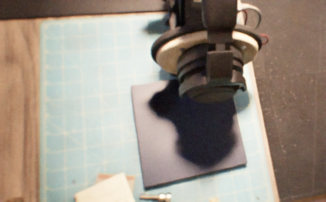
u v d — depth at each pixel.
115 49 0.503
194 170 0.459
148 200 0.445
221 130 0.485
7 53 0.469
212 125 0.485
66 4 0.509
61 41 0.489
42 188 0.422
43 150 0.437
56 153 0.439
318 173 1.274
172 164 0.455
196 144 0.471
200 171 0.460
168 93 0.486
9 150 0.431
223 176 0.476
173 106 0.481
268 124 1.294
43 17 0.495
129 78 0.493
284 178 1.238
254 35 0.381
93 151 0.450
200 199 0.459
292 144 1.289
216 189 0.468
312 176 1.265
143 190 0.447
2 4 0.487
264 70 1.367
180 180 0.462
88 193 0.424
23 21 0.489
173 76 0.509
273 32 1.437
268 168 0.498
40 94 0.458
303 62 1.421
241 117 0.511
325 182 1.268
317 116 1.352
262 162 0.496
